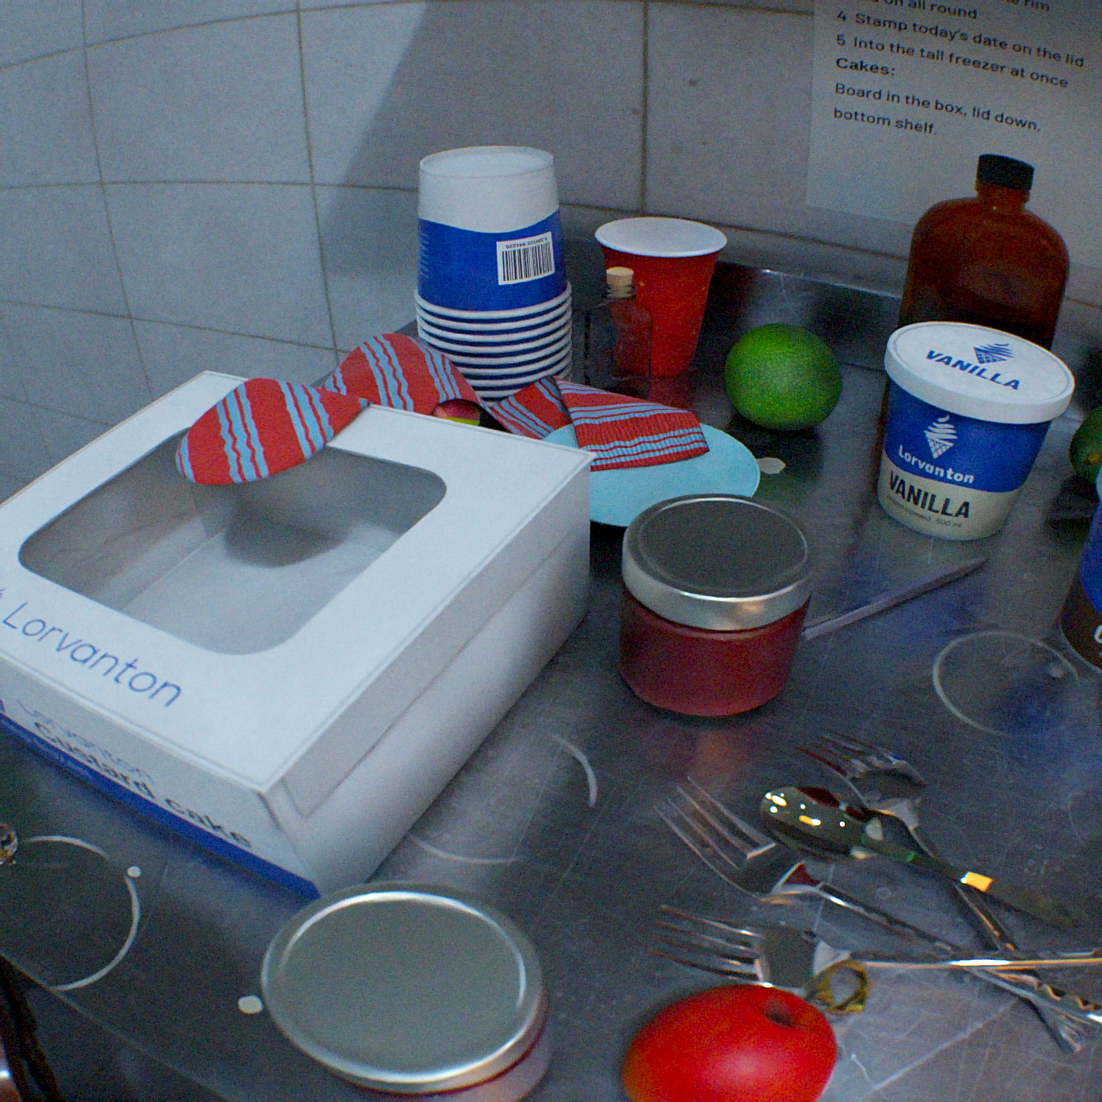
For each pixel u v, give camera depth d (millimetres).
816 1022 238
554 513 372
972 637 438
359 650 299
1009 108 503
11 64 808
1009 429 437
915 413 459
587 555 427
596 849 349
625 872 340
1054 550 492
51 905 314
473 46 630
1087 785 360
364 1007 217
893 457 492
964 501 476
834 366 556
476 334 574
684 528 379
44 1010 1020
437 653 323
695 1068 223
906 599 457
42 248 1005
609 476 541
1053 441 585
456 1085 208
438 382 505
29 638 301
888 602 451
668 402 616
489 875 339
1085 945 295
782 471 552
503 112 665
